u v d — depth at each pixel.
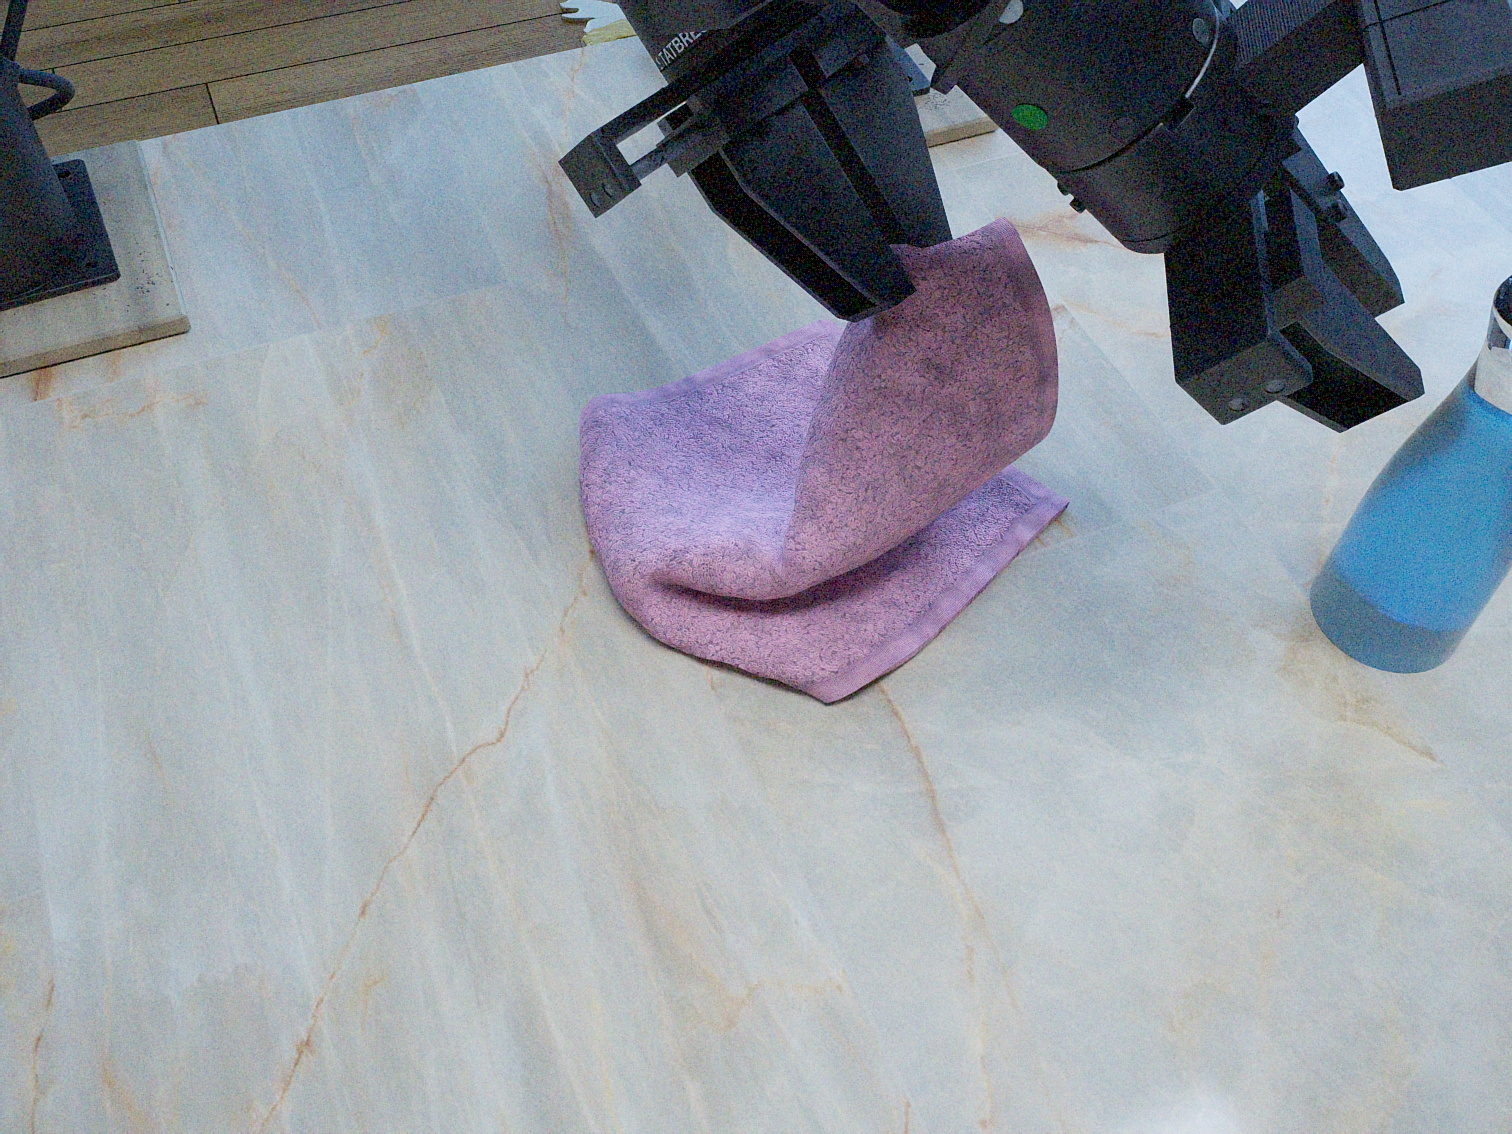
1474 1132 0.420
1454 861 0.475
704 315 0.633
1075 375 0.615
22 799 0.477
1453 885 0.470
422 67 2.076
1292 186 0.410
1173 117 0.356
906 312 0.470
